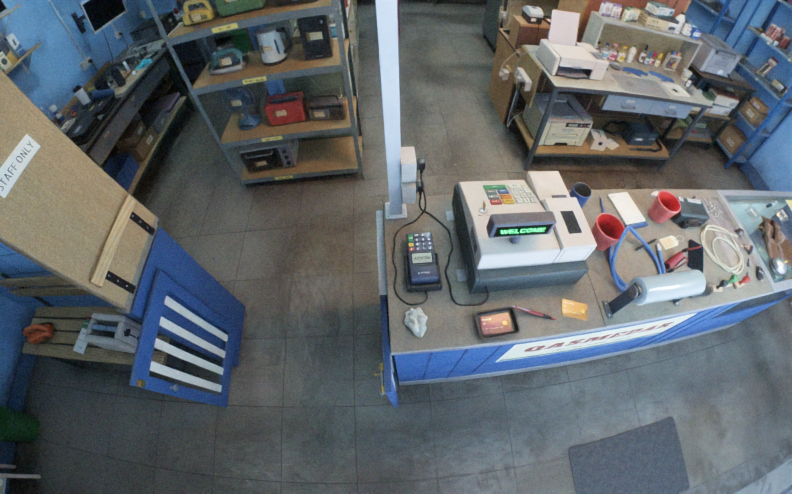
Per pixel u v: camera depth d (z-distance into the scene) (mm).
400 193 1002
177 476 1368
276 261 2078
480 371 1476
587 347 1264
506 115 2702
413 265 932
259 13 1353
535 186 949
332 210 2287
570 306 906
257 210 2313
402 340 874
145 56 2405
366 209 2284
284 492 1366
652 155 2310
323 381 1676
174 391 1058
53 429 1414
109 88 1982
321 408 1600
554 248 815
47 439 1372
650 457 1349
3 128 506
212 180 2509
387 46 595
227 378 1523
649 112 1924
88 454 1367
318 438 1517
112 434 1452
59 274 680
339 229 2198
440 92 3062
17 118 544
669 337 1461
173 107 2779
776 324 1661
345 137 2529
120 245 915
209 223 2267
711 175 2484
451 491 1368
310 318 1869
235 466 1423
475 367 1358
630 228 944
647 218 1075
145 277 1043
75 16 1872
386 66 635
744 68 2049
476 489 1367
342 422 1562
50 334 1300
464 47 3645
